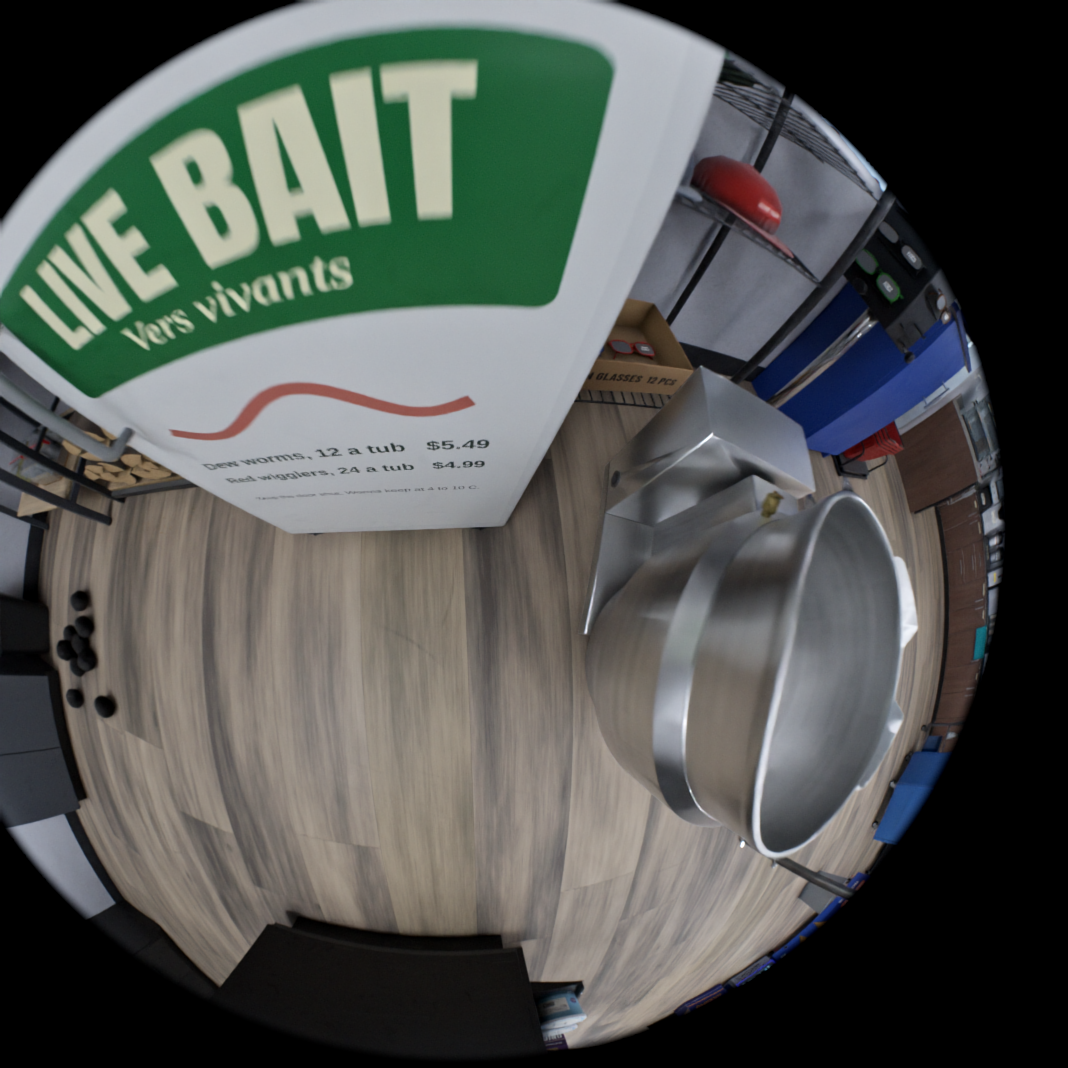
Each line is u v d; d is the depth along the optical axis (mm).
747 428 342
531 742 591
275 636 650
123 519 724
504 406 257
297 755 572
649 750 246
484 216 102
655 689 259
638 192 77
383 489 432
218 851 443
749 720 147
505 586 685
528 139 62
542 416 272
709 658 221
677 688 242
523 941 373
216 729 575
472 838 519
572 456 769
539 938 374
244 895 386
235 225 83
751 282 477
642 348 646
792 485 339
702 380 364
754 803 106
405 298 149
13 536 495
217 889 372
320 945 271
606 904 412
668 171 61
